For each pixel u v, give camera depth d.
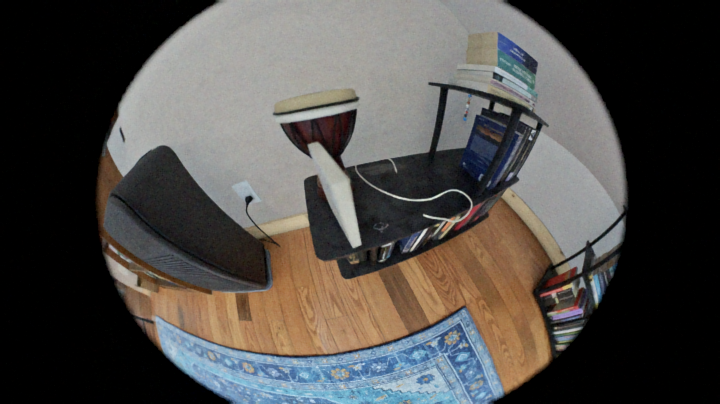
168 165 0.134
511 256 0.445
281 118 0.174
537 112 0.250
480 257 0.487
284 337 0.294
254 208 0.500
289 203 0.548
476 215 0.529
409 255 0.518
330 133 0.212
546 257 0.354
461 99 0.397
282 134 0.346
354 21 0.135
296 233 0.648
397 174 0.422
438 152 0.519
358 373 0.191
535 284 0.286
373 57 0.241
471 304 0.348
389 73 0.290
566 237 0.248
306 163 0.446
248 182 0.410
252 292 0.421
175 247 0.126
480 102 0.417
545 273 0.282
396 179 0.406
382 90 0.330
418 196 0.354
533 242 0.453
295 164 0.434
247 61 0.148
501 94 0.155
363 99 0.341
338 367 0.211
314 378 0.156
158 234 0.090
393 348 0.270
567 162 0.218
